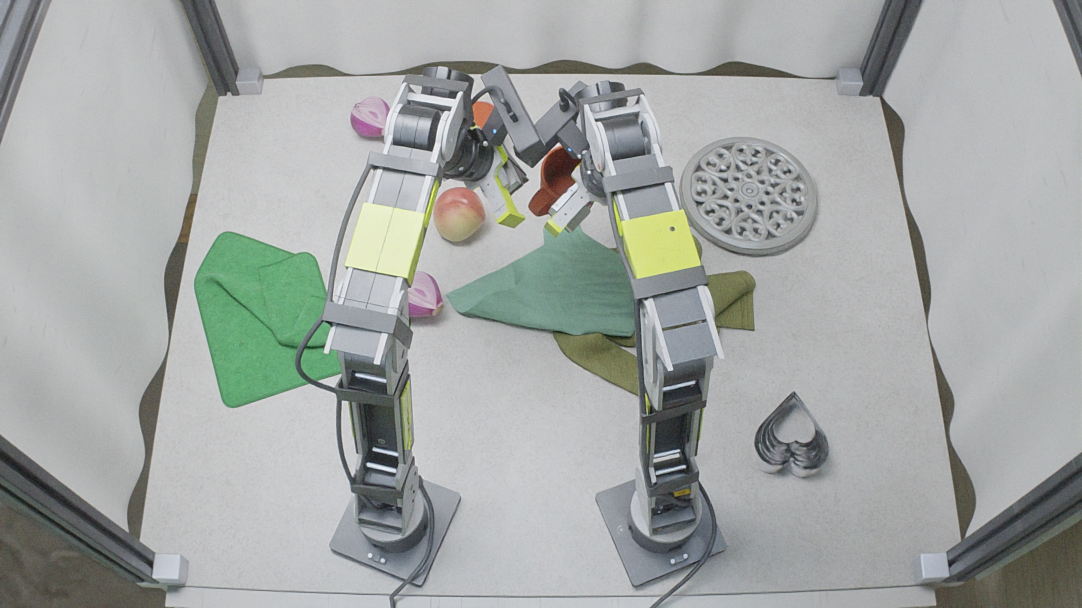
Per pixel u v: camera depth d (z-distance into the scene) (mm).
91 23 1258
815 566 1379
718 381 1512
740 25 1717
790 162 1672
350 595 1365
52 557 3714
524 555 1391
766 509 1419
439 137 1105
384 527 1319
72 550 3730
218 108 1759
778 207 1629
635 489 1419
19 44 964
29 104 1106
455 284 1590
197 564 1379
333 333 1043
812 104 1760
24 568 3689
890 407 1490
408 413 1195
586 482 1440
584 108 1144
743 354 1533
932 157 1548
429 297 1526
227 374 1515
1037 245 1205
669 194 1093
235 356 1529
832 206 1659
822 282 1591
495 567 1382
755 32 1731
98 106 1305
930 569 1337
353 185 1678
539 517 1416
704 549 1378
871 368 1521
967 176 1437
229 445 1464
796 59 1760
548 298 1571
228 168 1697
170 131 1576
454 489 1435
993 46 1310
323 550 1392
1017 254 1256
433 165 1096
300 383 1509
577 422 1483
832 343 1541
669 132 1728
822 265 1606
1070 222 1122
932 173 1557
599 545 1397
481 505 1424
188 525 1406
